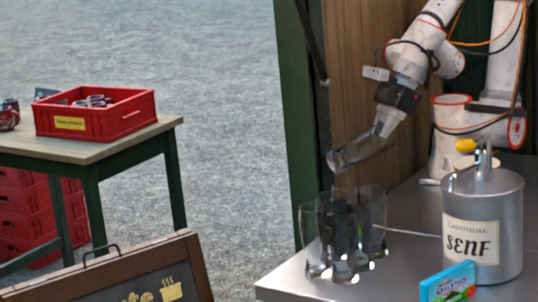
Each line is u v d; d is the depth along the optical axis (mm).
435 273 1983
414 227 2239
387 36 2558
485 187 1868
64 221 4230
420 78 2106
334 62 2329
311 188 2221
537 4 3468
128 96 3636
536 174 2511
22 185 4281
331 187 2265
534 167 2567
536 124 3619
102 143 3384
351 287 1958
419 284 1939
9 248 4494
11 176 4290
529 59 3557
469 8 3042
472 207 1851
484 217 1850
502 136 2350
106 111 3338
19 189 4292
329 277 2016
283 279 2027
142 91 3588
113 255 2253
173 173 3688
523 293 1848
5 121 3656
